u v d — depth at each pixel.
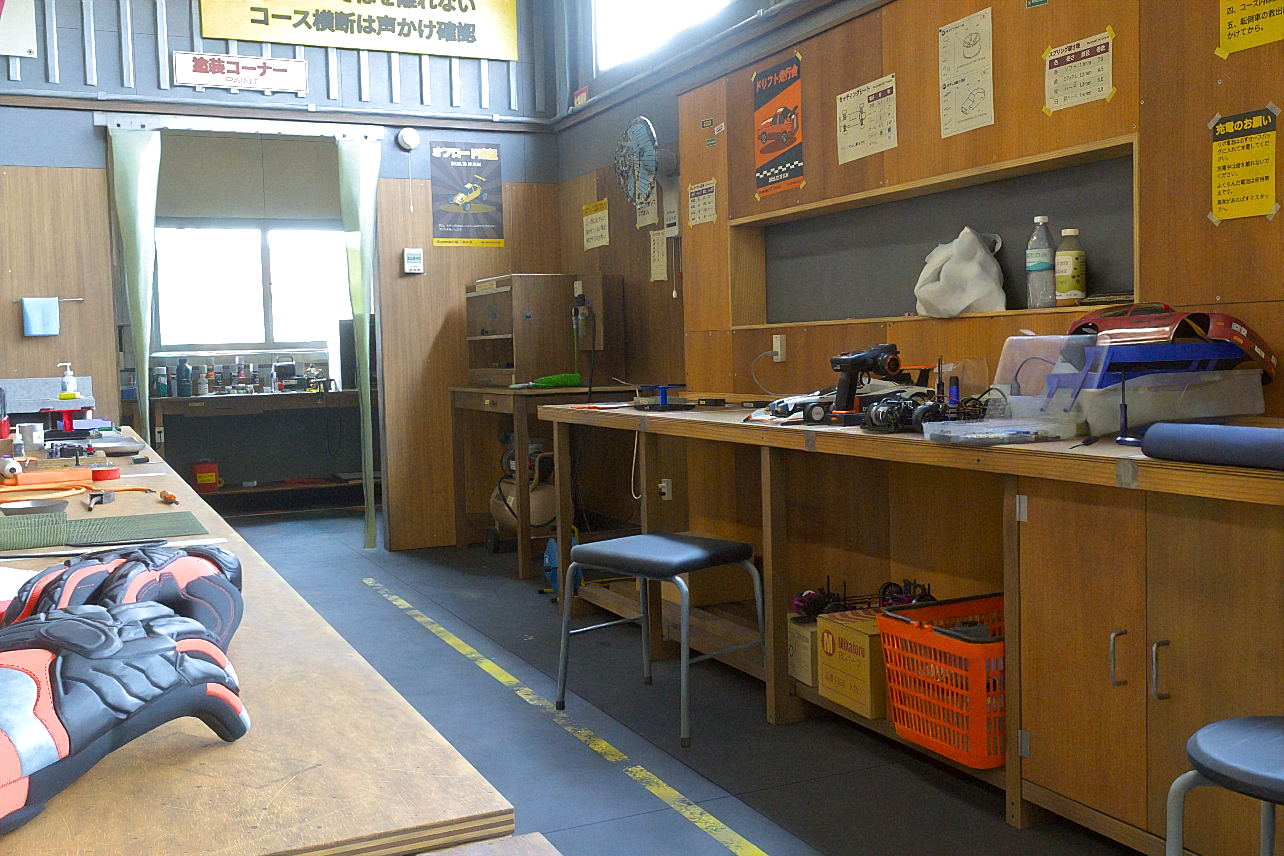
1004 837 2.386
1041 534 2.334
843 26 3.756
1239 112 2.517
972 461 2.383
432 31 6.015
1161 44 2.686
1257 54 2.473
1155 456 1.969
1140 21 2.734
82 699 0.549
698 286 4.696
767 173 4.192
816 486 4.019
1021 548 2.385
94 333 5.466
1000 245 3.373
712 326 4.610
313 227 8.464
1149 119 2.725
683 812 2.560
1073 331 2.720
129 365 7.935
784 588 3.122
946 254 3.328
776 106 4.124
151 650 0.590
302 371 8.163
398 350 6.040
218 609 0.815
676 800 2.627
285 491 8.376
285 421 8.360
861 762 2.835
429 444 6.124
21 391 5.325
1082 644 2.252
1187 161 2.639
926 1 3.396
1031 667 2.377
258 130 5.671
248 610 0.994
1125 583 2.153
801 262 4.296
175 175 8.005
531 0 6.252
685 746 2.970
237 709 0.639
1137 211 2.762
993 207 3.401
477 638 4.170
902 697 2.667
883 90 3.589
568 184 6.232
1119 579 2.165
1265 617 1.902
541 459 5.605
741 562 3.200
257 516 7.561
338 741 0.649
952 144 3.327
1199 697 2.022
